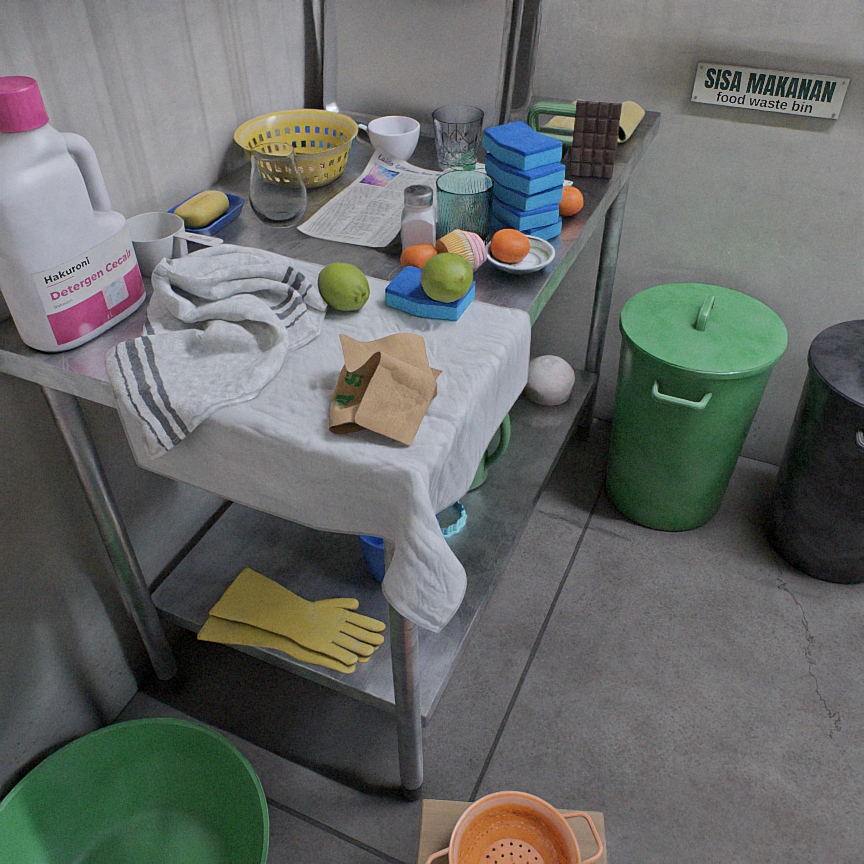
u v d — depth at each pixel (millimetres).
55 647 1303
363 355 908
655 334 1587
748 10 1449
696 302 1663
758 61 1489
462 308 1032
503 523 1556
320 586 1447
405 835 1337
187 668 1579
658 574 1740
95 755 1320
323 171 1308
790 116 1521
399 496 835
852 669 1562
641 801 1375
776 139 1555
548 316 2007
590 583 1723
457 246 1073
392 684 1298
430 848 1138
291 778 1412
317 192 1321
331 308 1055
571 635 1626
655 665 1572
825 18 1409
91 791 1330
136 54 1135
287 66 1458
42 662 1285
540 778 1407
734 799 1377
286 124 1407
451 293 979
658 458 1696
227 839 1319
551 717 1492
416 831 1342
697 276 1784
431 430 868
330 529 928
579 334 2001
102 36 1075
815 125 1513
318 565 1483
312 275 1119
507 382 1023
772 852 1313
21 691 1260
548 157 1118
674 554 1781
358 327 1021
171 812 1364
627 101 1538
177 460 966
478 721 1488
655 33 1532
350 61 1468
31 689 1279
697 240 1736
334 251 1172
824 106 1484
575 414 1800
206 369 949
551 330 2028
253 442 883
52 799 1293
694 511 1787
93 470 1168
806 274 1684
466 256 1076
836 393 1464
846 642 1608
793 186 1592
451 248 1071
